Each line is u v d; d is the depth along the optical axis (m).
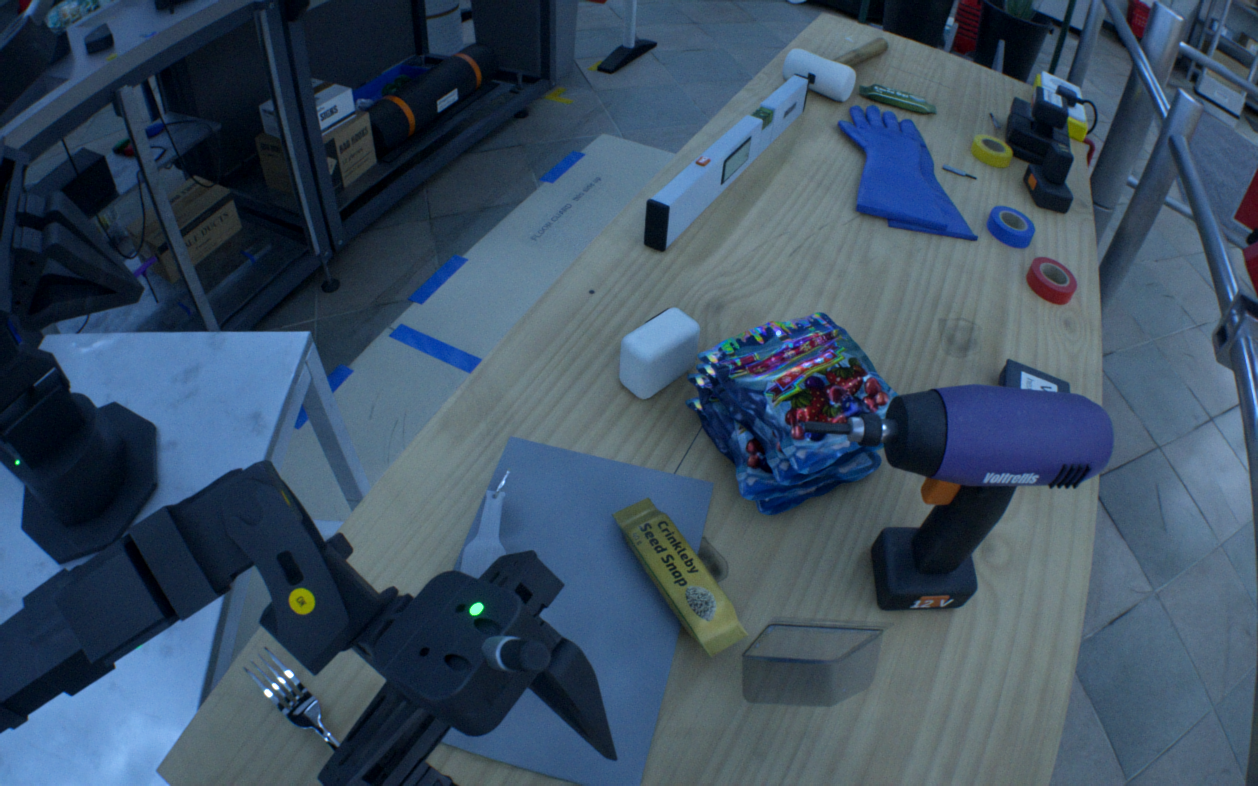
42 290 0.273
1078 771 1.042
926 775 0.403
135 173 1.383
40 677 0.215
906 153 0.881
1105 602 1.282
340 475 0.976
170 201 1.622
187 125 1.526
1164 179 0.754
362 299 1.782
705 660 0.461
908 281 0.726
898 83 1.074
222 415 0.718
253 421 0.715
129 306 1.538
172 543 0.237
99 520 0.605
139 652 0.530
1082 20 3.859
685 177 0.728
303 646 0.265
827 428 0.369
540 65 2.475
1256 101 3.770
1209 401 1.692
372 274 1.846
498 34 2.440
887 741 0.421
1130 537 1.389
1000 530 0.531
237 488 0.262
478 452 0.563
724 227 0.766
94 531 0.596
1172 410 1.659
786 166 0.858
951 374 0.641
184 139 1.476
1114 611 1.266
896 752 0.416
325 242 1.694
